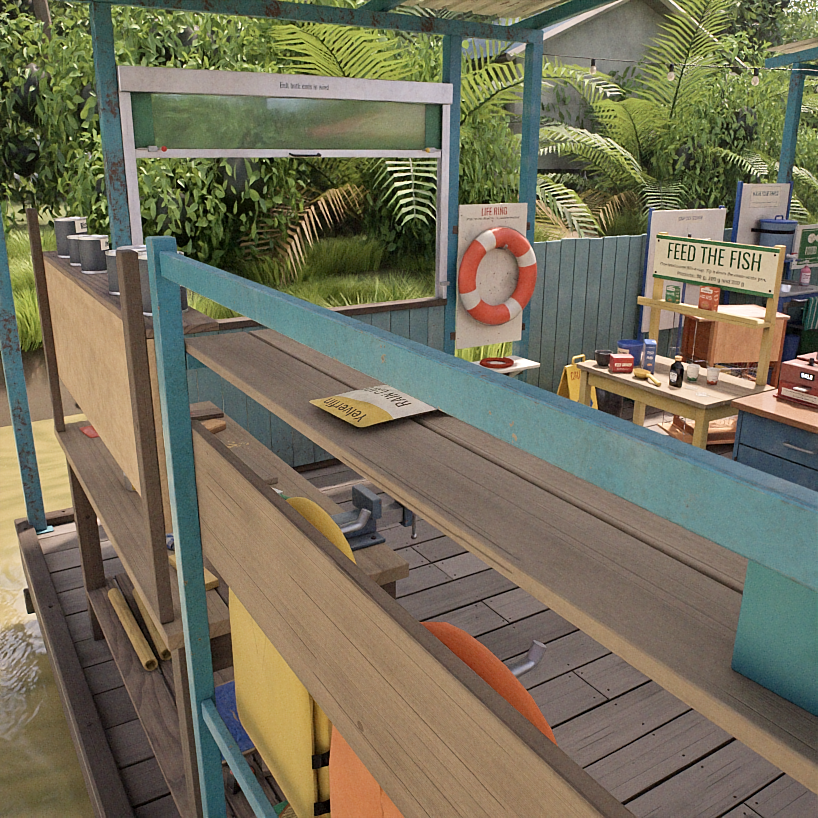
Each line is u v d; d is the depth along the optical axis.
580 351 5.543
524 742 0.622
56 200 12.681
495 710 0.657
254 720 1.398
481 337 4.970
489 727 0.661
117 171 3.594
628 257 5.556
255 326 4.162
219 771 1.552
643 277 5.630
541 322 5.275
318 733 1.204
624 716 2.602
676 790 2.288
